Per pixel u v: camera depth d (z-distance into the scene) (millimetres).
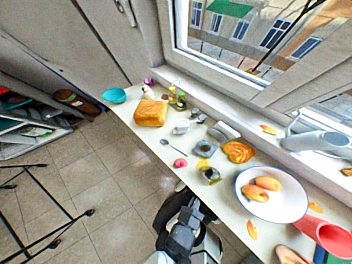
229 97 475
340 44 181
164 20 385
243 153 437
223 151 487
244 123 412
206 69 424
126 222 1076
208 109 530
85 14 690
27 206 1188
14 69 1022
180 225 342
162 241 757
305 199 330
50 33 686
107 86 1209
